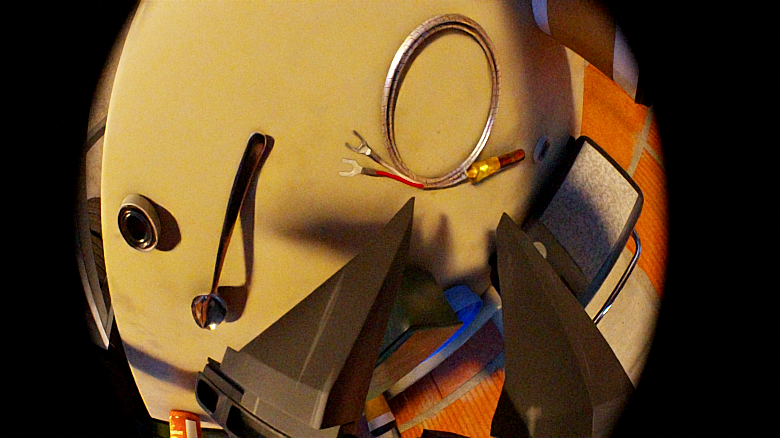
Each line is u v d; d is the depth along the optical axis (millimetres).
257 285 142
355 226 149
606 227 163
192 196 88
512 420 51
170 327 124
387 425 380
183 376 170
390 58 94
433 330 153
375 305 52
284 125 93
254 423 50
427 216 176
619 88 251
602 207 171
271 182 106
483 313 393
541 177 243
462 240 228
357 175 127
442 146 140
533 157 202
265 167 100
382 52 91
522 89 138
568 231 207
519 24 101
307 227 133
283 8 63
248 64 70
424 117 122
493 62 115
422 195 160
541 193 274
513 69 123
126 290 86
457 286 293
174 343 135
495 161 158
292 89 85
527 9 94
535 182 241
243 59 68
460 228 211
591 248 178
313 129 100
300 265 148
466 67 111
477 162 157
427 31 89
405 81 104
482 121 142
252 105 81
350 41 83
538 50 119
